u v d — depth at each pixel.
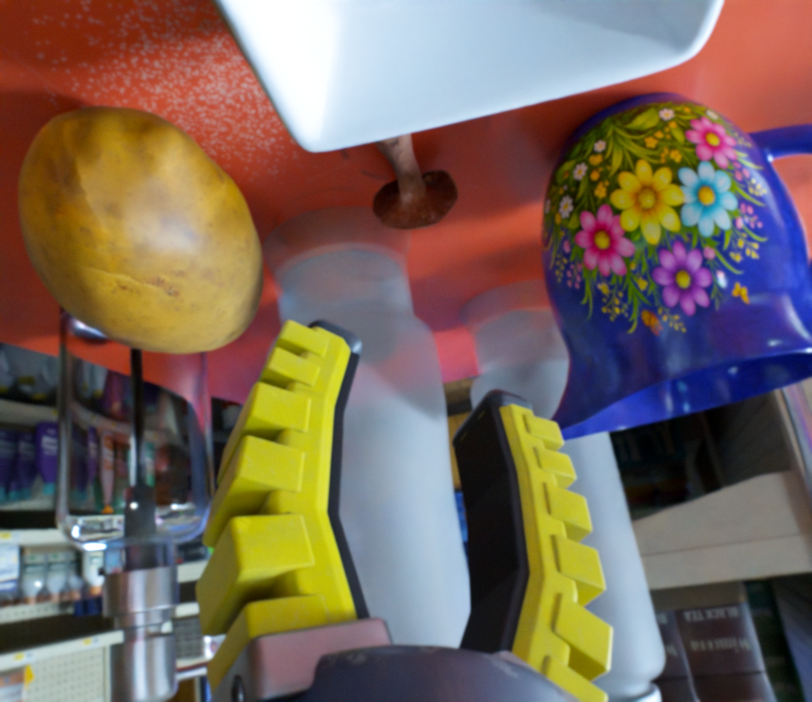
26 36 0.185
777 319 0.205
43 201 0.186
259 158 0.255
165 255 0.202
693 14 0.152
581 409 0.245
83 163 0.184
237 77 0.212
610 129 0.242
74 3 0.177
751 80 0.253
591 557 0.126
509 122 0.256
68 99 0.210
